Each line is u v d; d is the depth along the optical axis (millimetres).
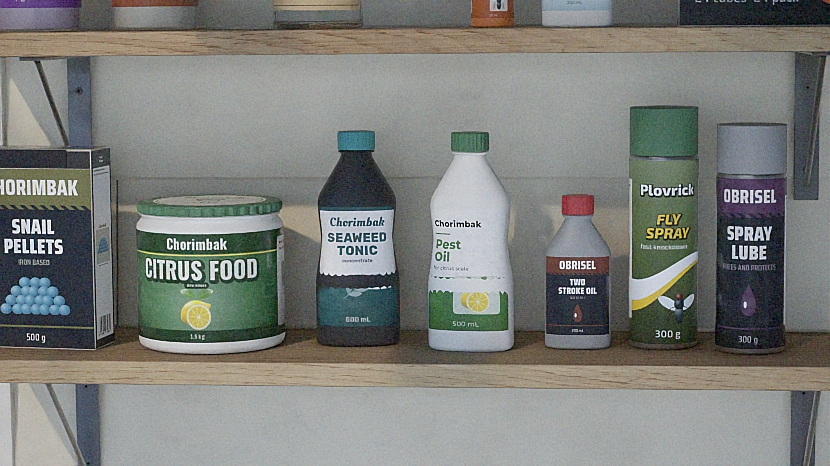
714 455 2019
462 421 2044
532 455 2038
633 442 2027
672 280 1883
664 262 1881
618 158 1996
